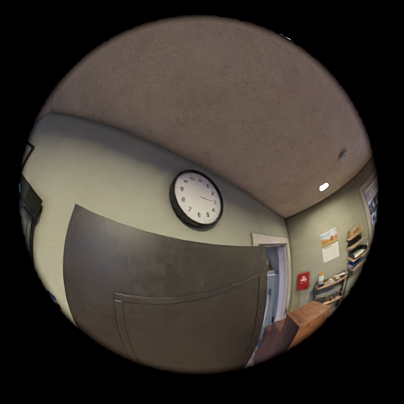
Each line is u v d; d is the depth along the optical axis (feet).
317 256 2.343
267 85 0.731
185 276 0.780
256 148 1.641
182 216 1.314
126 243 0.632
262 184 2.451
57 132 0.466
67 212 0.551
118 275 0.482
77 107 0.626
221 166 2.068
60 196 0.519
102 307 0.248
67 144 0.652
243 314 0.847
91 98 0.659
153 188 1.324
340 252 1.259
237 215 2.111
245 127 1.353
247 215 2.346
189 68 0.689
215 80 0.825
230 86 0.872
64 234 0.448
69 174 0.655
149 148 1.548
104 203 0.883
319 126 0.869
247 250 1.464
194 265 0.881
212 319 0.643
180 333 0.412
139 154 1.395
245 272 1.238
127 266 0.558
